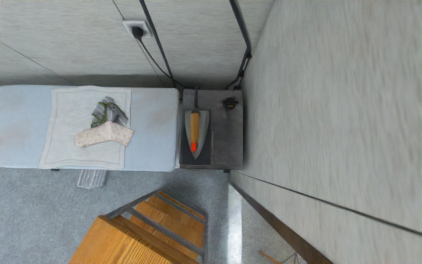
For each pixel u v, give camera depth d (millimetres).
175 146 836
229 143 845
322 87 304
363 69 223
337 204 262
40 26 695
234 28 672
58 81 1170
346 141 247
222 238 1600
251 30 680
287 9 455
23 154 830
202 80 1103
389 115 190
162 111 860
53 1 584
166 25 665
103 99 867
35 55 888
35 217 1639
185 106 875
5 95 876
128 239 692
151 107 863
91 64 949
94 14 626
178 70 990
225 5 576
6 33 743
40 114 860
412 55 172
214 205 1646
